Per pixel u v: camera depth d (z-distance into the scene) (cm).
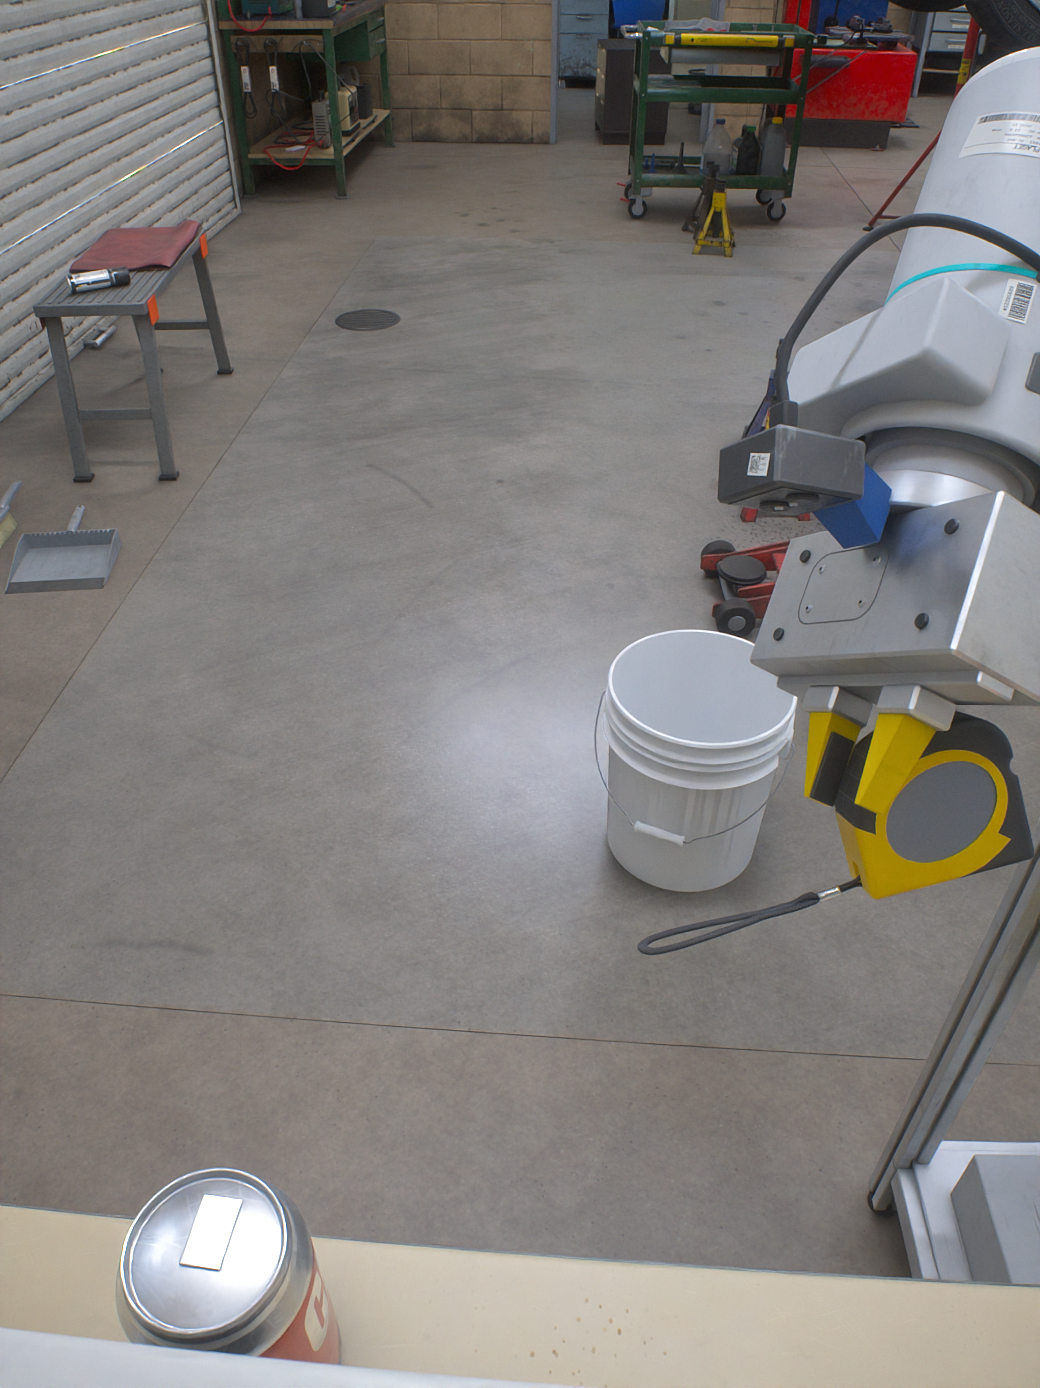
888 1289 43.5
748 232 508.1
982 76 43.9
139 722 211.6
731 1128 143.5
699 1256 129.8
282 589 250.9
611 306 416.8
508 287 435.5
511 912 173.6
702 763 155.4
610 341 385.1
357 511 281.5
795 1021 157.1
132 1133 142.2
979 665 36.2
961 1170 123.4
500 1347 41.7
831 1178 137.8
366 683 222.1
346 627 238.4
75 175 368.0
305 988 161.4
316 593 249.6
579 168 620.0
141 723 211.4
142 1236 33.7
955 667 37.1
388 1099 146.8
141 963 164.8
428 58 650.5
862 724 43.8
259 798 194.5
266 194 567.3
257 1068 150.4
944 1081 112.0
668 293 430.6
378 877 179.4
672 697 184.7
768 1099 147.0
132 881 178.3
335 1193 136.0
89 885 177.4
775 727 156.6
